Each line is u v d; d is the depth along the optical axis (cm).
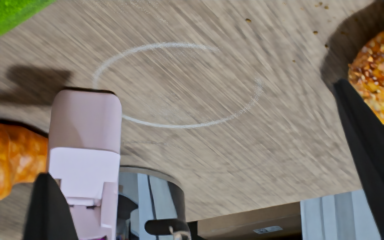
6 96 44.9
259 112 46.5
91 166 39.8
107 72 42.5
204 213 61.9
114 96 44.1
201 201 59.6
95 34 39.1
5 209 61.2
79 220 40.6
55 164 39.6
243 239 234.1
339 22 38.1
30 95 44.8
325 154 51.8
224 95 44.7
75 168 39.8
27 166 47.0
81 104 43.3
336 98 16.2
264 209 221.5
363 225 170.4
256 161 52.9
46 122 47.8
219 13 37.5
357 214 172.0
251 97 44.9
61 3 36.8
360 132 14.9
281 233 228.9
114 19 38.0
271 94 44.6
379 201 15.1
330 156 52.1
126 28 38.7
